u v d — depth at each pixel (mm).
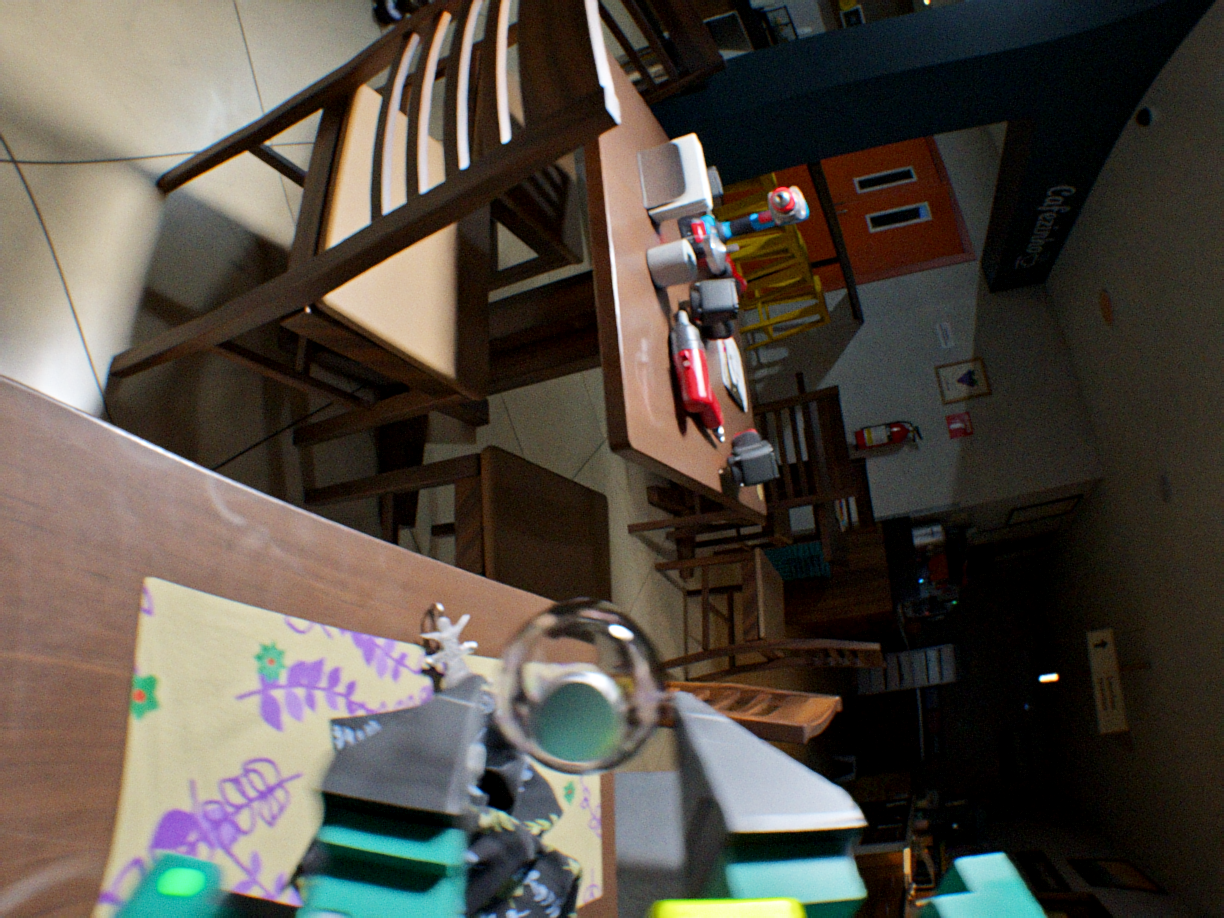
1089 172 3127
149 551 266
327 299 808
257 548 330
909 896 3427
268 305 782
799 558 5098
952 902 93
